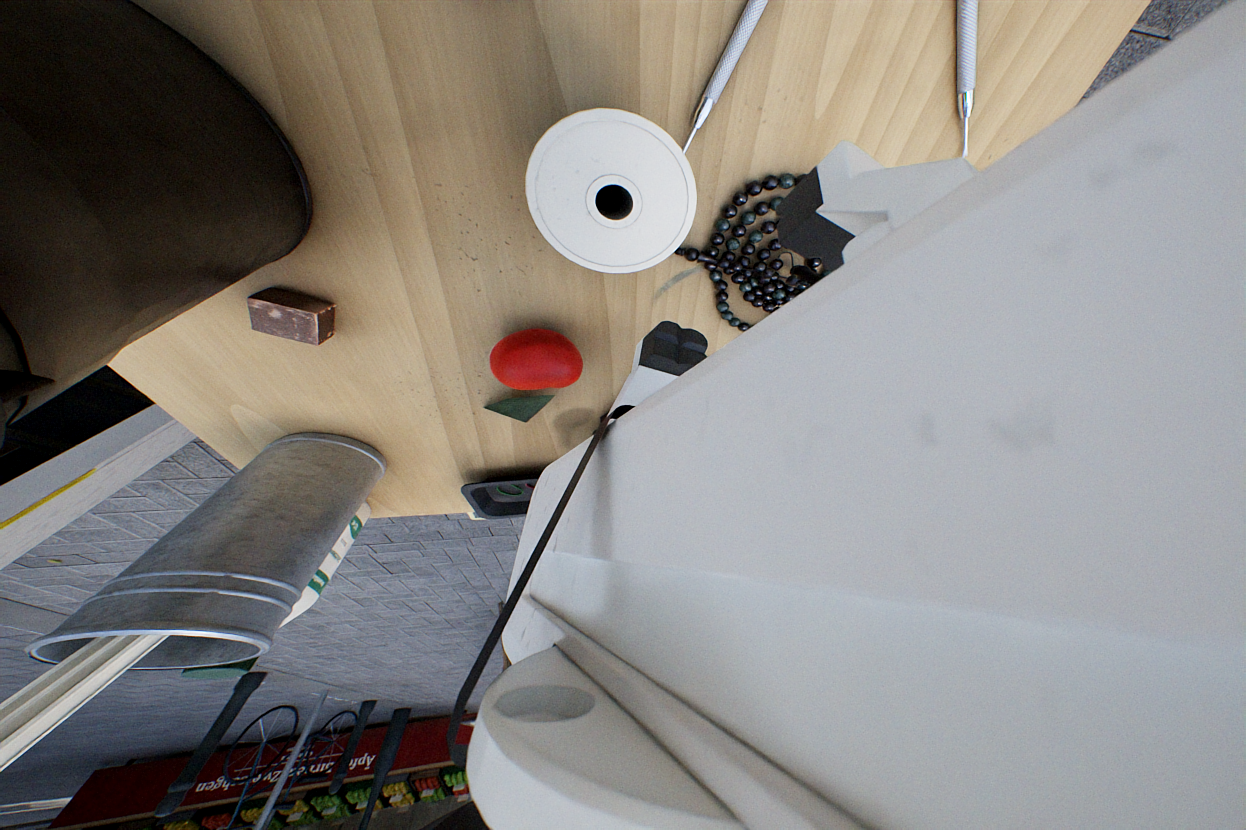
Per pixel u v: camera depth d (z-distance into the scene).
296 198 0.186
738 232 0.243
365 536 1.695
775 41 0.184
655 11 0.171
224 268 0.150
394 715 5.146
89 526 1.377
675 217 0.187
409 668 3.601
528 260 0.247
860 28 0.185
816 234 0.062
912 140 0.225
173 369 0.271
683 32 0.177
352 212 0.213
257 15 0.157
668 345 0.107
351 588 2.081
